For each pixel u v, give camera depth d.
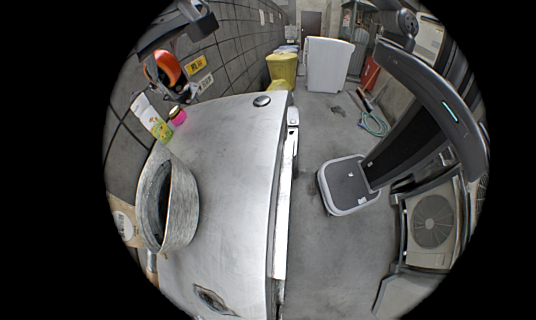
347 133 1.244
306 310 0.314
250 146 0.198
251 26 0.730
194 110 0.285
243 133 0.215
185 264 0.069
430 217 0.330
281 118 0.234
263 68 1.464
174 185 0.084
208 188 0.155
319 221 0.793
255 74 1.218
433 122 0.193
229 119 0.240
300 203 0.873
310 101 1.559
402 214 0.628
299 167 1.038
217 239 0.114
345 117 1.387
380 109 1.543
